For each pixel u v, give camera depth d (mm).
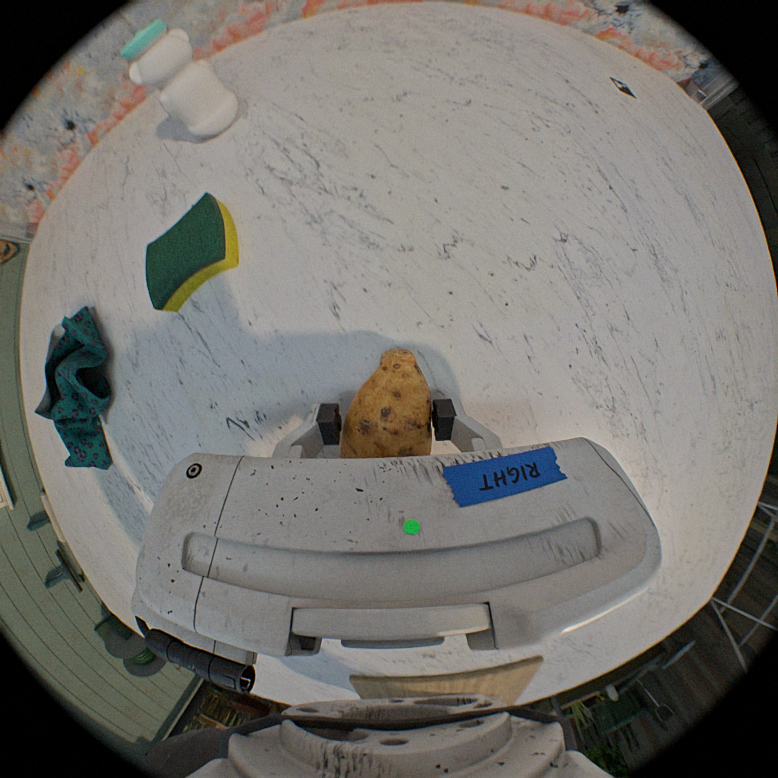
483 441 110
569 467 84
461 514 75
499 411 168
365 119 149
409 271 163
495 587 56
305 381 175
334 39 131
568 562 57
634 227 141
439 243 159
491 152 146
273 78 144
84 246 183
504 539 67
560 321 158
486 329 163
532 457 90
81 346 185
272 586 57
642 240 141
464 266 159
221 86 106
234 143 158
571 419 164
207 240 142
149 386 188
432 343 166
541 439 167
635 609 180
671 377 152
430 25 119
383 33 127
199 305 176
